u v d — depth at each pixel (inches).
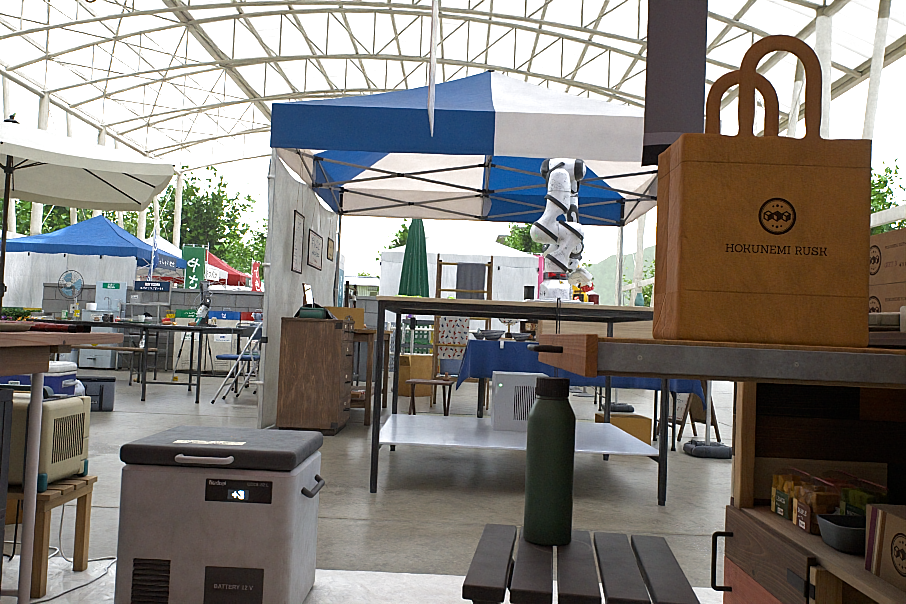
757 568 57.08
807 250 36.69
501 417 164.19
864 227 36.63
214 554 72.70
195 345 440.12
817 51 498.57
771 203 36.82
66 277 447.99
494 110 211.38
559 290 141.21
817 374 35.73
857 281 36.54
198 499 72.94
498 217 327.26
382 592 85.86
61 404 84.22
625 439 158.21
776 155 36.91
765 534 55.89
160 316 470.55
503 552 41.73
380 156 301.47
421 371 351.31
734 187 36.88
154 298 471.09
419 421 174.62
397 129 207.94
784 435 64.51
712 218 36.85
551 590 35.84
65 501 84.24
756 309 36.62
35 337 62.96
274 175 208.49
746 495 62.96
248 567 72.59
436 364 318.86
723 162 36.94
